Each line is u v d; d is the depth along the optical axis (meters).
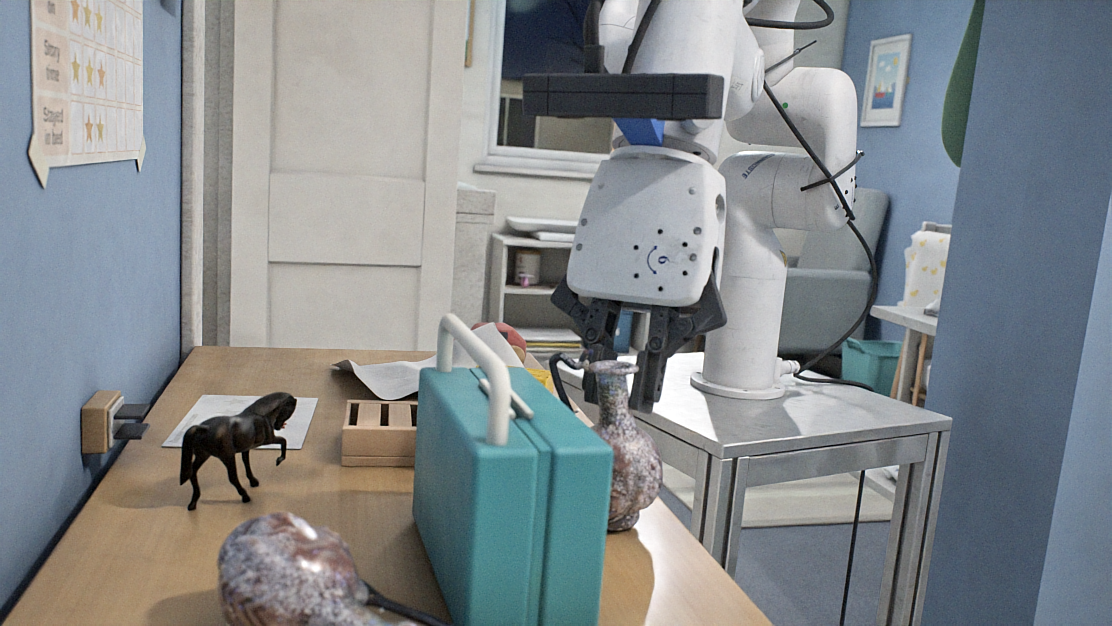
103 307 0.689
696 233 0.601
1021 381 1.477
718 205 0.621
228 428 0.588
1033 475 1.445
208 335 2.000
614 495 0.591
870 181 4.544
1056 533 1.411
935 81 4.073
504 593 0.446
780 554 2.484
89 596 0.475
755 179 1.134
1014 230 1.503
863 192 4.327
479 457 0.430
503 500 0.437
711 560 0.576
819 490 2.997
